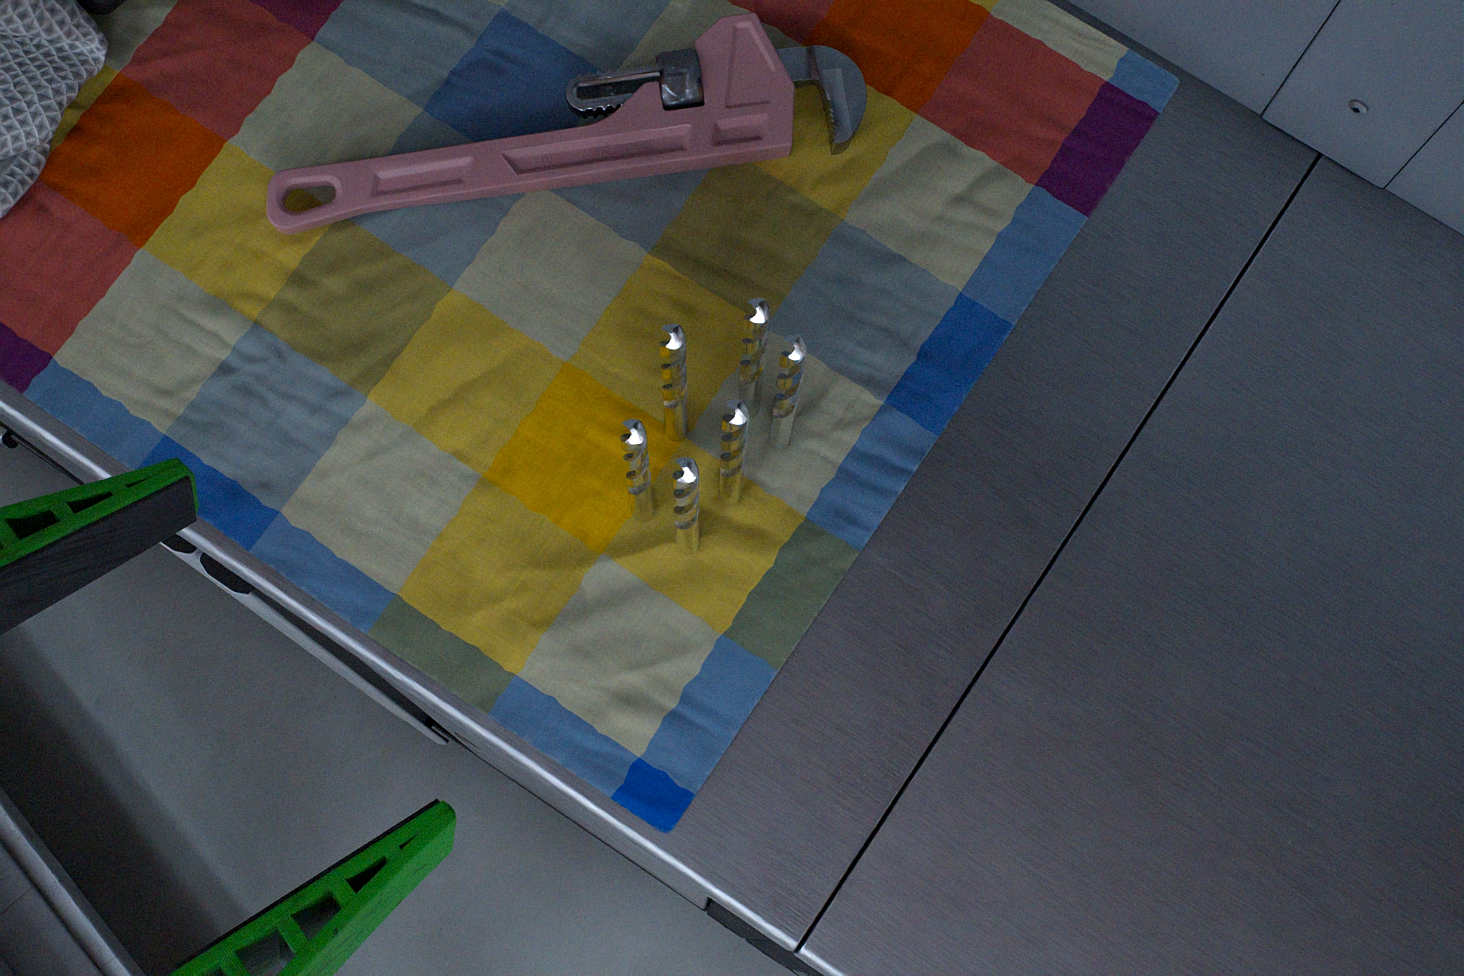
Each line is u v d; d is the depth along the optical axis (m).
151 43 0.841
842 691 0.774
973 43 0.844
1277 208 0.826
